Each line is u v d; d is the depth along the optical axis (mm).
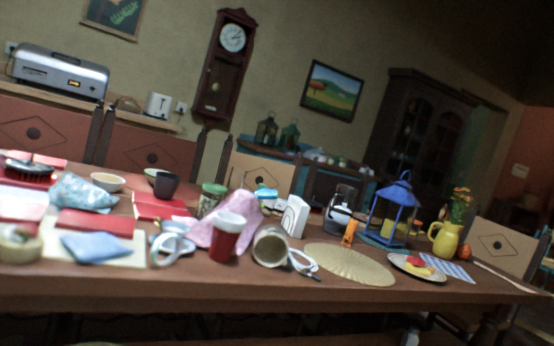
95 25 2872
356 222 1450
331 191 2251
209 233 1039
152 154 1715
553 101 5093
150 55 3132
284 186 2075
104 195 1068
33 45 2426
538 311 3998
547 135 6162
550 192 6672
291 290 956
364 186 2374
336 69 3953
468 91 5034
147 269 808
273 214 1612
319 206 1879
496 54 5087
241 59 3342
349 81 4083
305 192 2155
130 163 1675
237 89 3396
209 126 3520
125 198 1230
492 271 1733
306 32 3724
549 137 6204
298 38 3701
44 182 1091
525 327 2466
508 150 5775
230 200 1180
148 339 1727
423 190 4612
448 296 1286
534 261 2059
